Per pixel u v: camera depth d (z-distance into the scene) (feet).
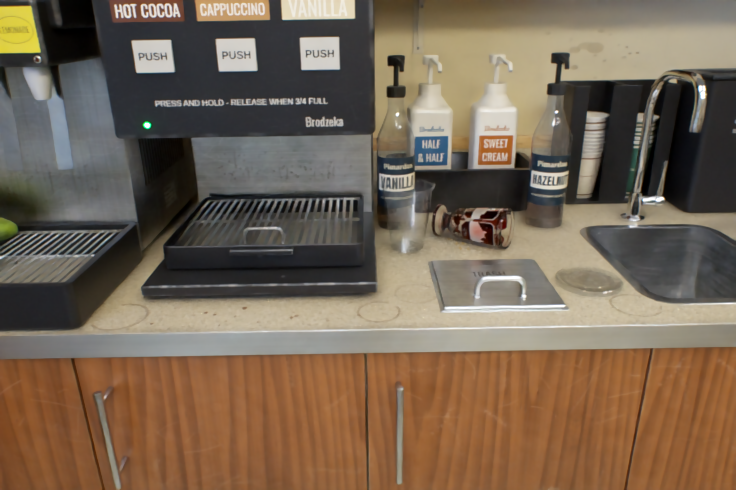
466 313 2.758
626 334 2.643
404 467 2.961
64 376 2.746
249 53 2.449
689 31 4.332
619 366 2.745
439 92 4.017
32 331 2.664
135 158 3.336
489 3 4.252
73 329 2.675
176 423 2.851
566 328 2.629
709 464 2.966
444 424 2.863
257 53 2.464
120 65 2.478
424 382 2.771
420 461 2.948
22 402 2.800
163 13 2.401
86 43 2.872
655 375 2.764
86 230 3.304
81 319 2.676
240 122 2.571
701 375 2.766
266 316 2.762
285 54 2.466
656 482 3.008
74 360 2.715
